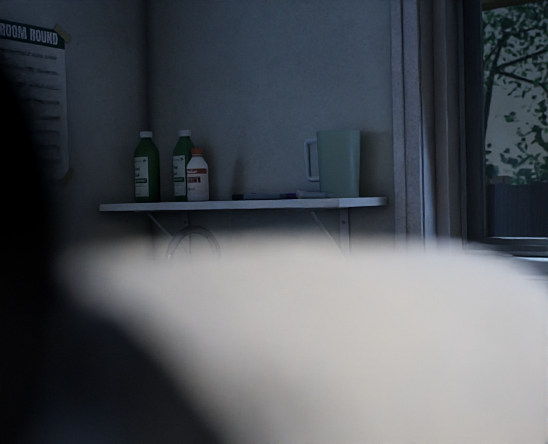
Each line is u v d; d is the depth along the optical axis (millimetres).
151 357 86
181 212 2154
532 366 139
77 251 61
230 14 2017
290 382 88
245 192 2007
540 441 127
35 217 59
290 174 1914
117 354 89
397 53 1698
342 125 1815
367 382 97
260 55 1960
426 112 1699
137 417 88
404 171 1701
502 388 120
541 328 154
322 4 1837
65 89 1979
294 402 86
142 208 1934
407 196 1703
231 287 103
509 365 133
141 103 2201
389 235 1747
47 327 60
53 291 60
